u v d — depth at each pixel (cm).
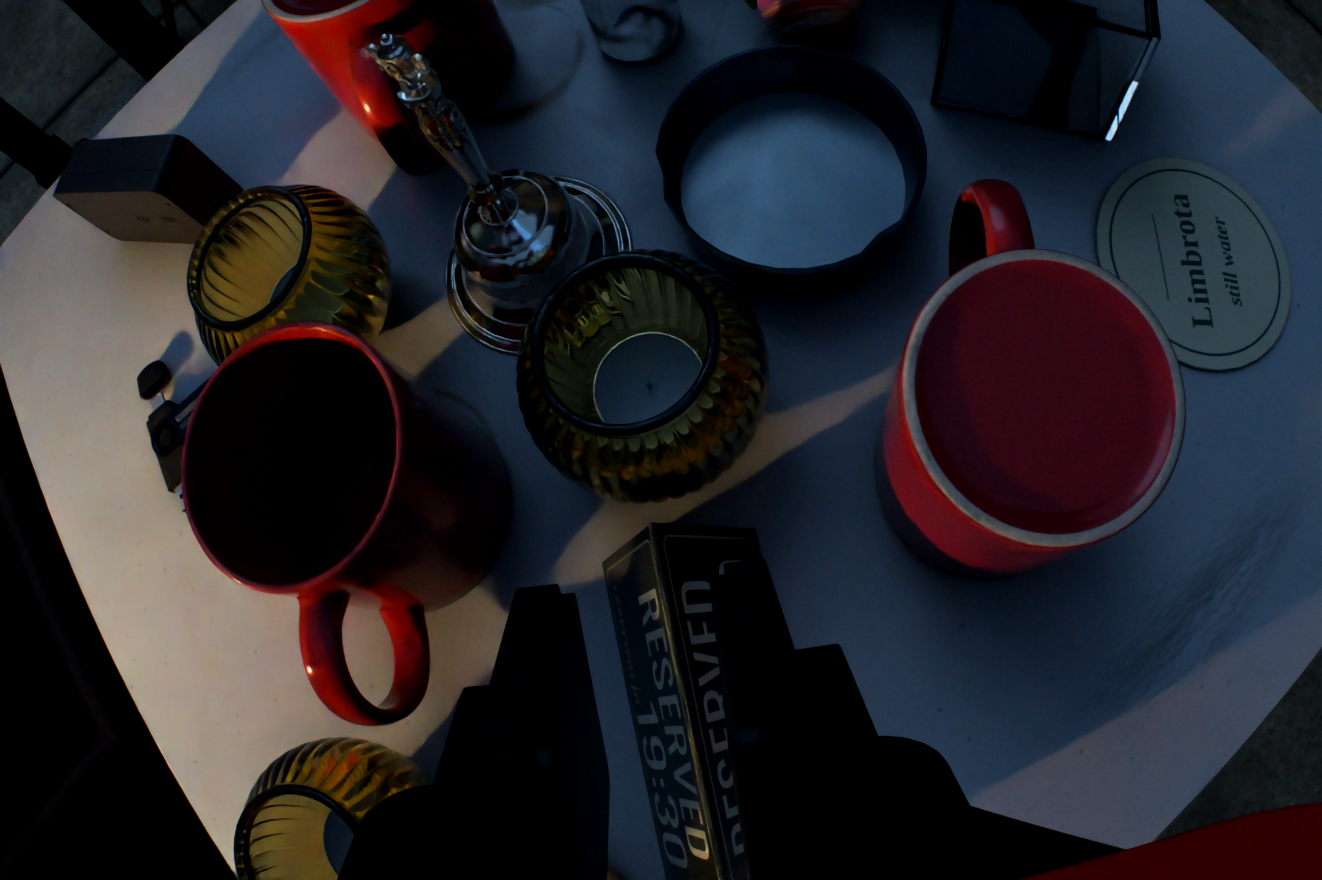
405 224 36.9
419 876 6.4
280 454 30.6
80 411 37.6
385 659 32.9
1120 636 29.6
